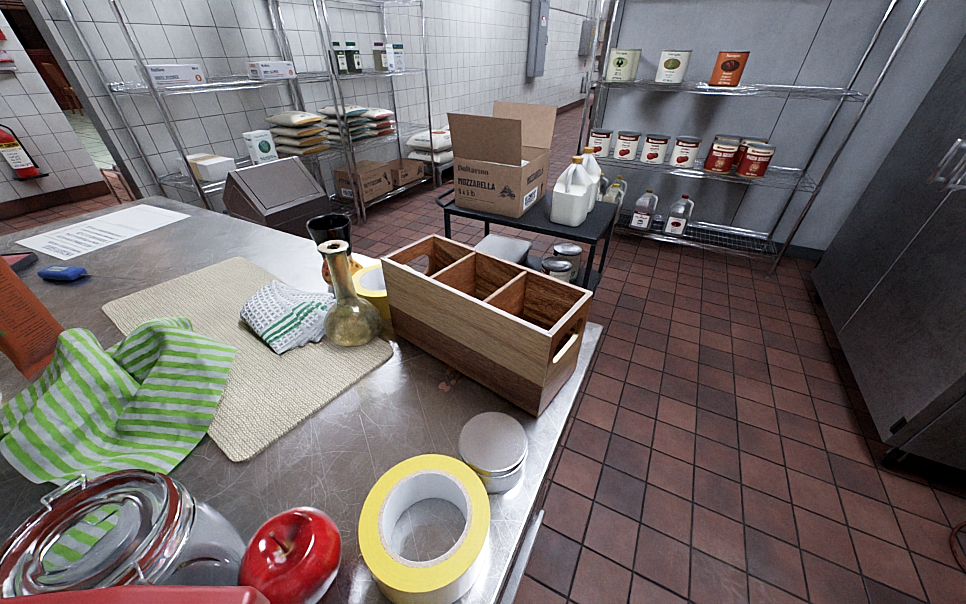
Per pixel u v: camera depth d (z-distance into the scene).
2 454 0.420
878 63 2.089
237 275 0.738
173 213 1.004
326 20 2.368
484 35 4.844
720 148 2.289
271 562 0.276
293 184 1.544
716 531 1.203
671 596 1.059
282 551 0.289
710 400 1.650
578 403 1.627
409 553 0.343
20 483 0.393
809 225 2.633
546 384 0.438
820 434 1.511
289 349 0.563
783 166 2.524
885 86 2.123
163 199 1.095
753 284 2.472
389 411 0.475
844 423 1.557
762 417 1.578
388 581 0.284
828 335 2.035
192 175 1.947
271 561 0.277
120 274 0.744
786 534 1.198
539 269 2.195
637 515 1.242
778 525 1.221
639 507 1.263
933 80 2.032
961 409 1.137
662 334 2.030
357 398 0.492
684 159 2.400
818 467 1.392
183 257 0.805
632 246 2.910
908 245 1.495
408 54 3.720
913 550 1.165
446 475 0.354
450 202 1.898
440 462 0.365
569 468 1.376
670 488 1.319
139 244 0.853
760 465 1.396
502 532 0.359
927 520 1.240
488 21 4.835
